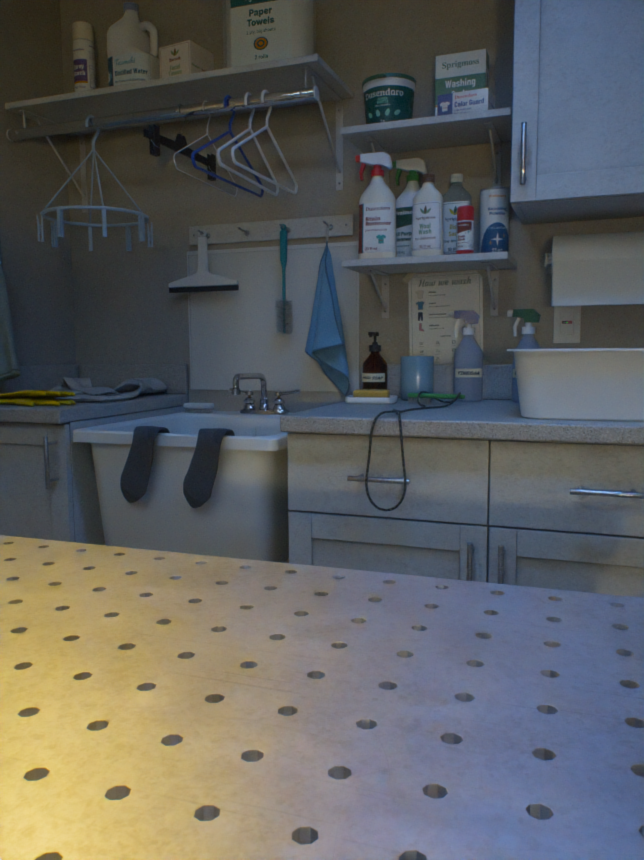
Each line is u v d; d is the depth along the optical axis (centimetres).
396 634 55.6
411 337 213.6
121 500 183.9
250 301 230.0
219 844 32.2
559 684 47.2
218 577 69.8
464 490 151.4
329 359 216.7
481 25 197.7
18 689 47.0
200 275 228.9
